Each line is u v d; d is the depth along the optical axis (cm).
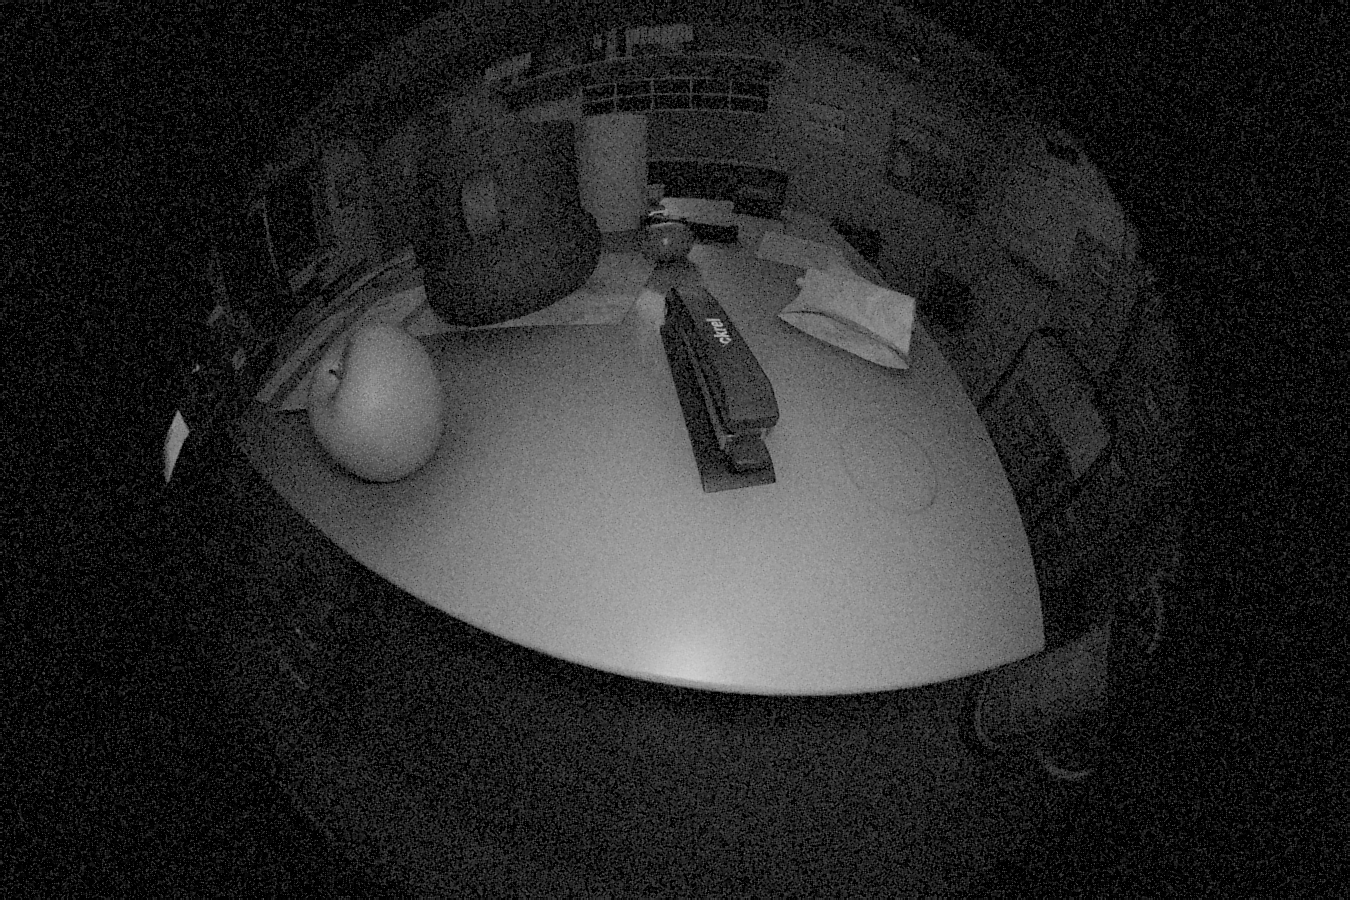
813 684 11.1
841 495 16.8
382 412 11.6
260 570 64.4
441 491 16.4
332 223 121.7
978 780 36.4
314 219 102.5
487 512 15.8
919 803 39.8
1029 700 34.4
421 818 32.0
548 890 25.9
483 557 14.3
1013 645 10.2
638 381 22.1
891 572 14.0
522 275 23.0
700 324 17.5
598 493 16.7
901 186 157.2
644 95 124.6
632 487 17.0
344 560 82.6
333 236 133.4
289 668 32.2
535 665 73.4
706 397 17.4
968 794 34.2
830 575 14.1
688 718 67.2
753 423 14.0
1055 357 34.5
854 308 28.7
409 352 13.1
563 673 72.9
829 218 203.4
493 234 18.4
